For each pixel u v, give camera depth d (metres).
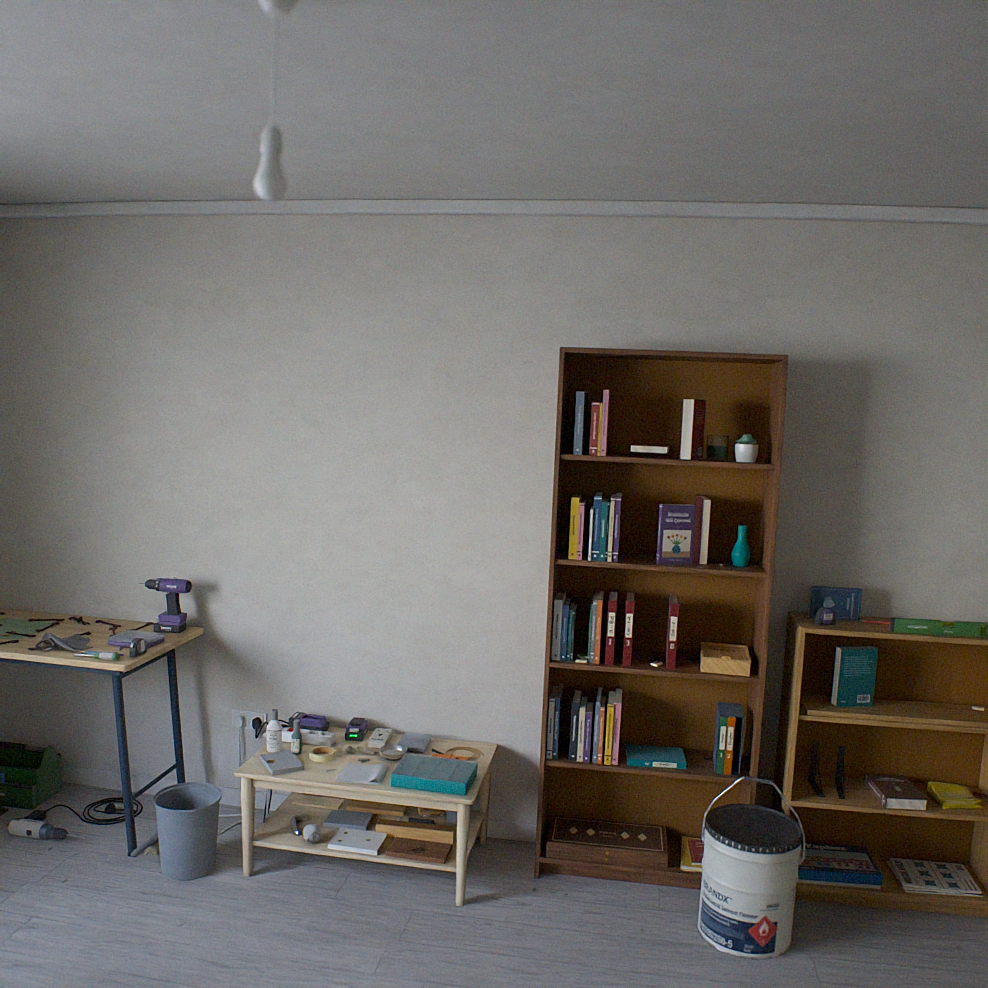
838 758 3.332
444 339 3.522
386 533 3.630
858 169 2.747
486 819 3.586
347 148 2.784
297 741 3.392
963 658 3.295
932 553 3.298
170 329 3.703
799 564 3.380
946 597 3.304
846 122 2.318
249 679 3.784
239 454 3.702
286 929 2.939
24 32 1.916
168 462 3.757
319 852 3.216
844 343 3.284
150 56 2.053
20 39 1.956
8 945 2.743
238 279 3.636
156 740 3.883
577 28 1.829
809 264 3.279
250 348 3.654
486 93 2.243
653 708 3.500
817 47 1.855
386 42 1.941
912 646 3.322
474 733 3.645
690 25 1.786
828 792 3.253
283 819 3.443
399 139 2.670
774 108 2.247
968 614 3.296
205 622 3.794
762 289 3.314
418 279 3.518
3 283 3.811
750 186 3.030
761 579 3.268
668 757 3.322
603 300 3.411
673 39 1.860
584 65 2.029
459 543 3.585
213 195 3.495
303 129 2.600
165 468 3.761
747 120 2.352
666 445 3.319
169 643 3.500
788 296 3.301
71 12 1.811
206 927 2.922
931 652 3.312
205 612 3.790
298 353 3.623
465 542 3.581
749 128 2.417
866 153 2.577
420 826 3.344
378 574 3.651
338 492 3.647
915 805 3.114
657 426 3.403
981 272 3.184
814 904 3.218
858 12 1.678
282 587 3.723
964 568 3.284
